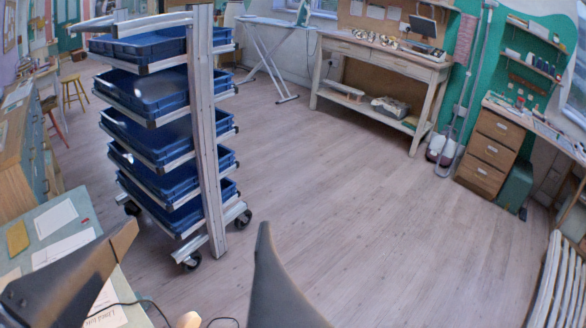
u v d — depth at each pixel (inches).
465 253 58.91
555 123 64.34
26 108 31.51
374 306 48.10
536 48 60.98
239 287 50.27
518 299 45.02
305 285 51.86
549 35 54.33
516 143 62.93
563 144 51.53
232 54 167.14
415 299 49.06
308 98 132.33
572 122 57.90
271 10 140.99
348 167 86.80
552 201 70.82
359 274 54.52
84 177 71.45
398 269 55.62
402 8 93.22
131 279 47.70
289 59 146.32
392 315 46.25
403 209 72.05
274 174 81.08
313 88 115.64
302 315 2.61
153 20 24.99
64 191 59.81
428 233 64.78
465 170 78.70
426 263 56.85
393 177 84.09
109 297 17.37
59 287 2.53
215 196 46.65
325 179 80.89
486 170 73.08
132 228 4.71
